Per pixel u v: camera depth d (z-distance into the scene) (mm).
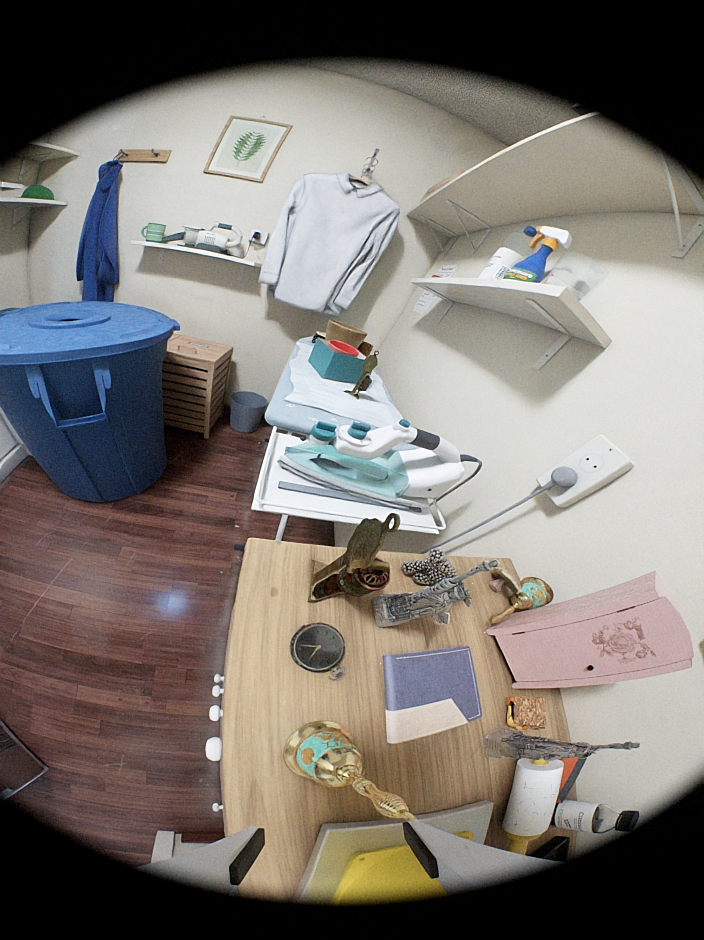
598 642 156
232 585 944
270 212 726
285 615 206
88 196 397
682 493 186
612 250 230
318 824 70
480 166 251
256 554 239
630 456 258
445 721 161
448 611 273
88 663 513
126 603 719
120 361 535
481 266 624
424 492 402
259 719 134
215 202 637
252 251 889
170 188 516
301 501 363
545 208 310
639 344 238
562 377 374
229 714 130
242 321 1212
